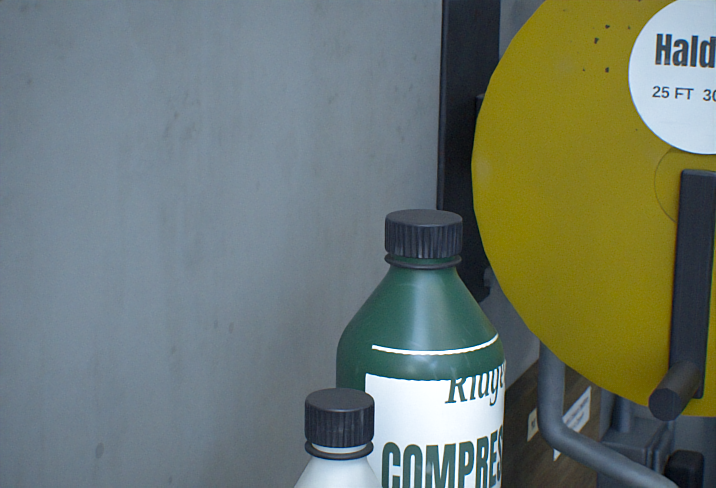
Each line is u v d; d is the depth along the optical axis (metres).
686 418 2.239
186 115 0.765
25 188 0.644
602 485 1.717
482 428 0.709
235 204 0.825
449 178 1.129
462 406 0.699
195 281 0.792
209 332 0.812
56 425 0.684
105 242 0.707
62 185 0.669
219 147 0.801
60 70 0.659
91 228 0.694
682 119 0.983
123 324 0.729
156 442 0.771
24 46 0.633
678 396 0.947
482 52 1.171
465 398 0.699
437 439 0.699
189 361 0.795
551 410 1.283
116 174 0.710
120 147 0.710
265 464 0.895
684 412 1.023
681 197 0.986
